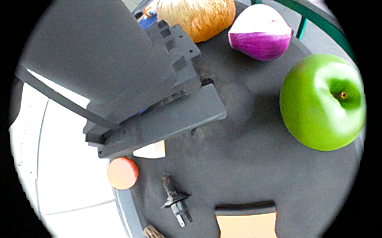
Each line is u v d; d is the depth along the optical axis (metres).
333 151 0.050
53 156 0.127
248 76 0.123
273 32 0.060
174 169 0.165
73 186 0.141
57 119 0.162
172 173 0.166
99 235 0.119
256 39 0.074
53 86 0.163
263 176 0.095
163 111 0.062
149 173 0.198
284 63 0.095
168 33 0.057
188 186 0.145
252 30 0.079
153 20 0.396
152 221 0.175
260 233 0.068
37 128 0.106
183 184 0.151
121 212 0.202
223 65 0.145
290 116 0.056
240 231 0.081
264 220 0.071
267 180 0.091
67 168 0.147
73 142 0.186
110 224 0.159
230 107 0.132
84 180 0.171
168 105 0.062
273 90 0.103
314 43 0.534
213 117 0.051
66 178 0.135
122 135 0.059
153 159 0.196
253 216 0.080
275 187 0.084
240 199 0.102
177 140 0.171
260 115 0.109
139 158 0.223
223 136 0.131
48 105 0.144
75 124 0.206
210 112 0.052
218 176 0.125
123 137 0.059
